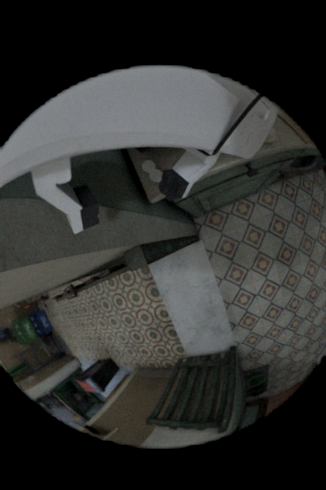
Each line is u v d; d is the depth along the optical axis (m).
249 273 0.933
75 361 1.963
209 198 0.543
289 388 0.784
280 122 0.160
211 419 0.461
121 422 0.654
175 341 1.230
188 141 0.052
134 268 0.285
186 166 0.094
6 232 0.077
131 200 0.288
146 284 1.238
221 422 0.384
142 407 0.836
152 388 1.069
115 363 1.621
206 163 0.087
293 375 0.792
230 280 0.990
